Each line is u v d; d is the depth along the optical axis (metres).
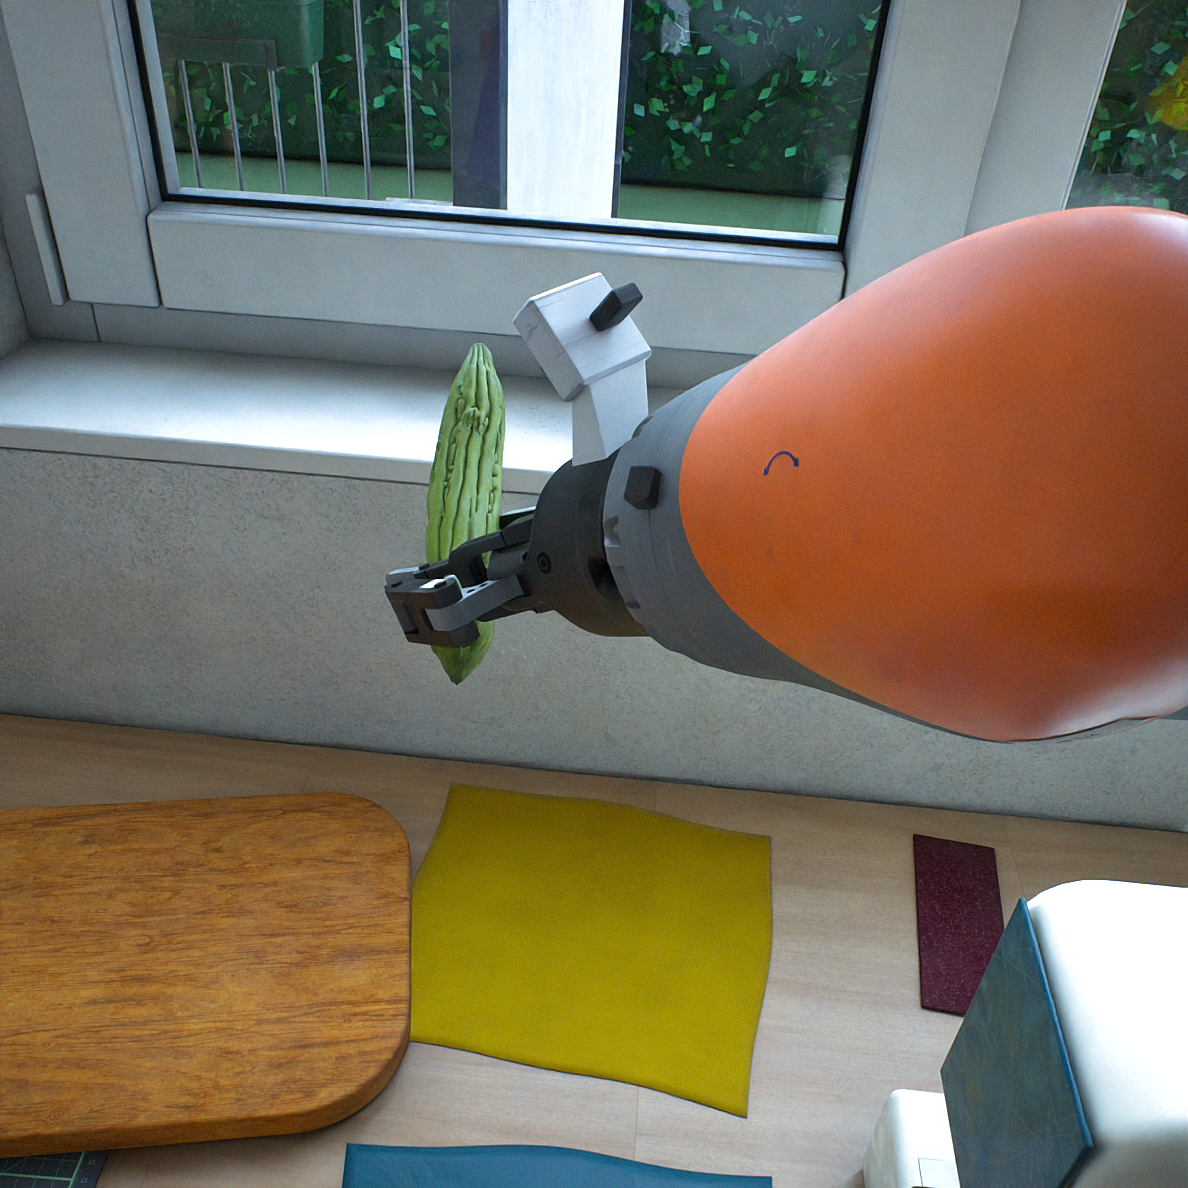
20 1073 0.611
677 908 0.760
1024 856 0.813
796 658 0.295
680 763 0.858
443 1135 0.624
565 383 0.376
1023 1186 0.391
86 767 0.840
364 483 0.729
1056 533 0.210
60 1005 0.648
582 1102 0.644
